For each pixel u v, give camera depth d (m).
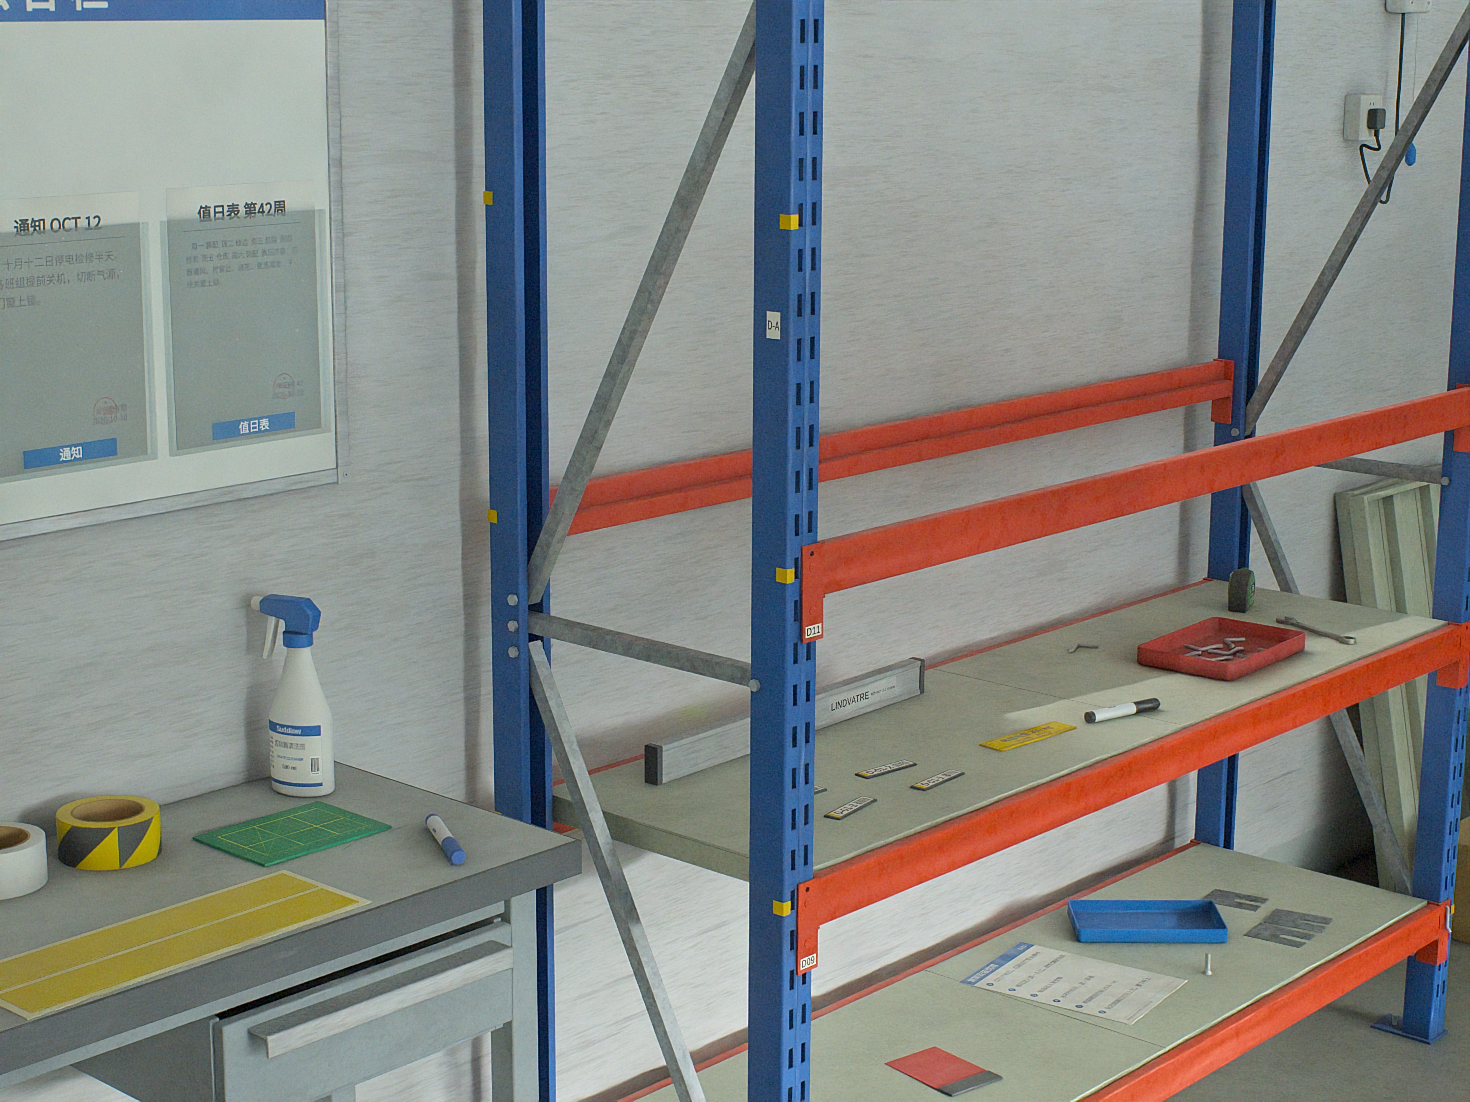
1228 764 4.579
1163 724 3.562
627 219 3.336
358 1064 2.621
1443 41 5.010
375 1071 2.641
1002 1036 3.707
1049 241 4.076
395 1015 2.651
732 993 3.750
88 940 2.470
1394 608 5.016
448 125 3.076
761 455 2.808
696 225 3.438
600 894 3.496
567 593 3.357
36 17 2.608
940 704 3.659
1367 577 4.907
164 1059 2.556
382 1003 2.588
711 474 3.413
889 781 3.294
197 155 2.787
